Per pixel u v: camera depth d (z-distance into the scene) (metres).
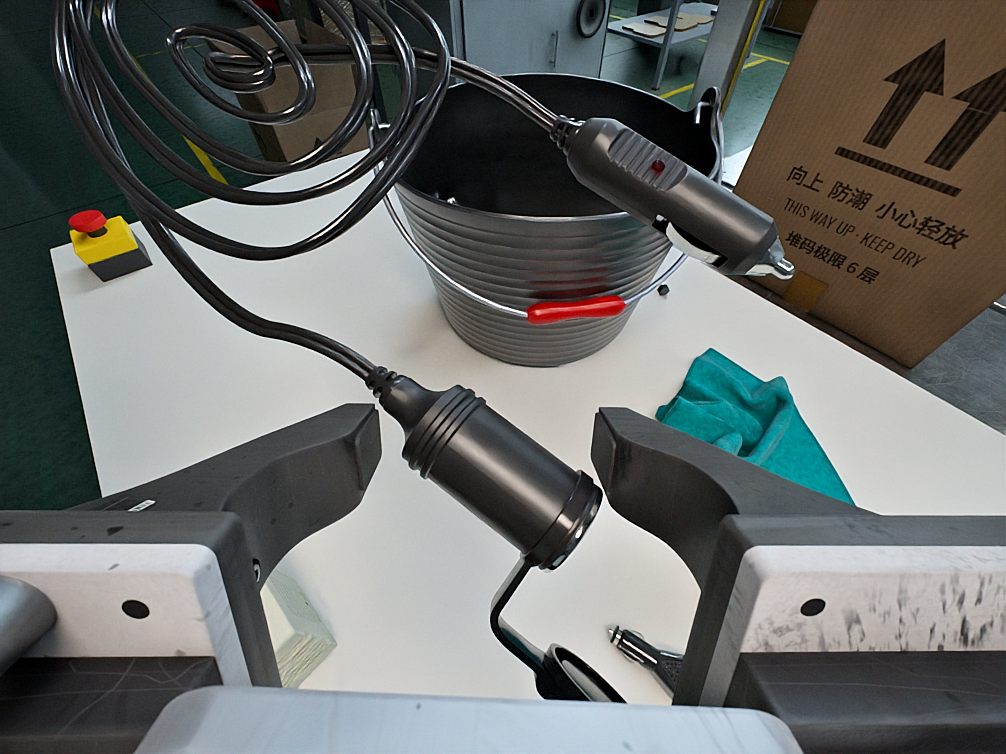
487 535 0.395
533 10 2.188
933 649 0.052
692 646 0.063
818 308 0.705
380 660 0.335
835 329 0.698
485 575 0.374
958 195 0.511
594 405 0.486
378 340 0.551
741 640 0.051
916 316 0.604
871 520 0.056
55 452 1.297
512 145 0.563
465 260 0.382
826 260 0.661
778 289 0.743
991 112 0.460
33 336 1.603
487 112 0.529
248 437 0.461
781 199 0.668
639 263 0.388
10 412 1.389
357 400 0.491
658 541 0.391
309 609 0.342
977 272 0.532
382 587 0.368
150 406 0.487
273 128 1.815
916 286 0.587
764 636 0.051
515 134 0.555
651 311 0.583
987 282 0.529
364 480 0.107
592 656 0.336
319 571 0.376
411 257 0.660
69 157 2.517
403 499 0.417
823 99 0.567
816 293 0.695
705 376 0.499
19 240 1.992
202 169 2.419
